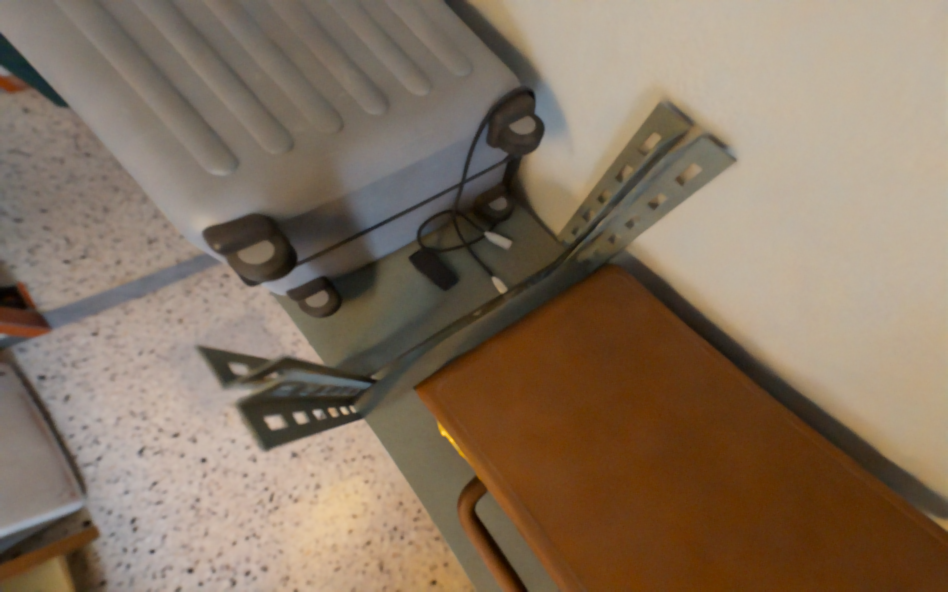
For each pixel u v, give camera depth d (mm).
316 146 293
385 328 456
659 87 300
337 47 326
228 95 300
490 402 336
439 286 473
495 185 474
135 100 294
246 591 1696
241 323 2090
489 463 318
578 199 449
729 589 303
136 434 1877
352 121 305
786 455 339
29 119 2452
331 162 294
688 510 318
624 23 295
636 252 428
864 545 321
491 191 472
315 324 452
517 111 340
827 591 309
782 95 250
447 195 421
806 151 257
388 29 341
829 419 385
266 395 212
